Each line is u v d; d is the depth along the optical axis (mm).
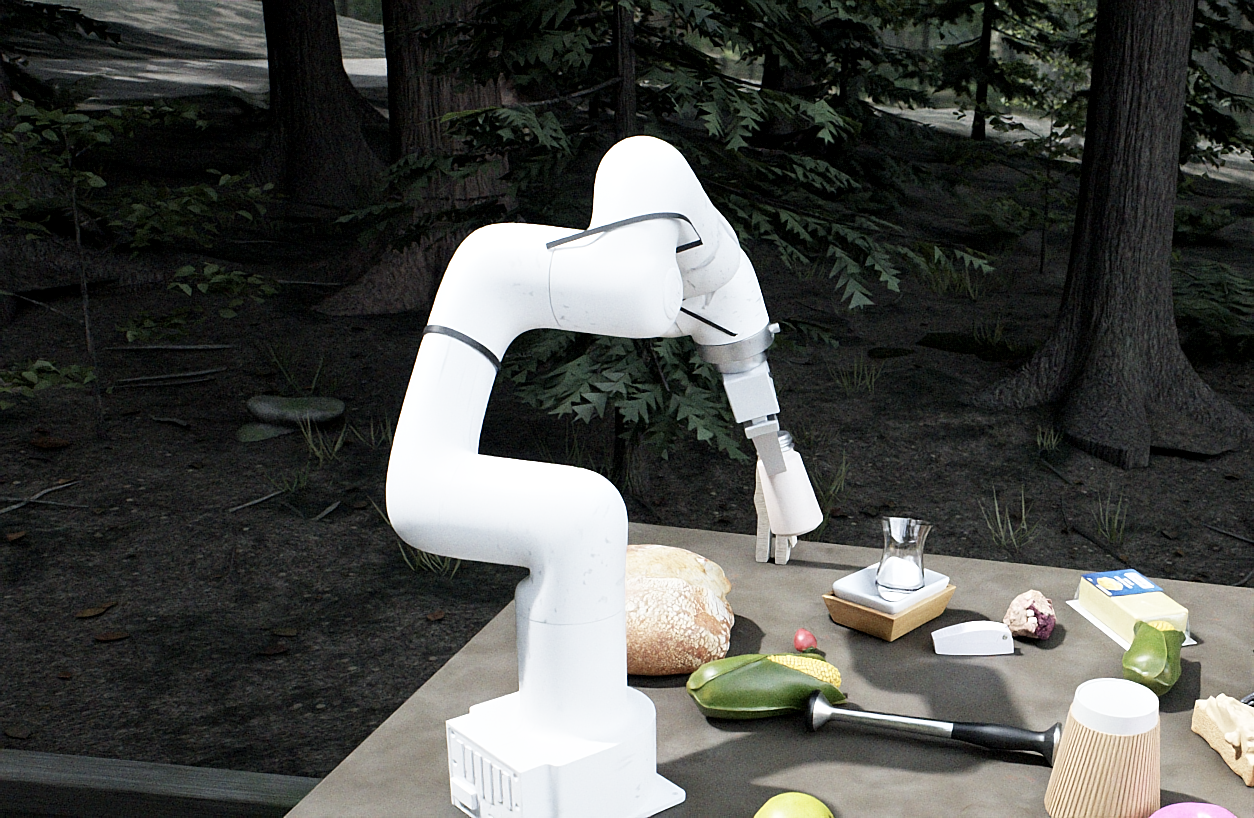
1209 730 1294
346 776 1071
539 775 984
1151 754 1118
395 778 1076
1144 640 1372
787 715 1252
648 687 1271
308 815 1016
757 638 1400
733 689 1202
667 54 4506
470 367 1007
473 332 1008
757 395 1316
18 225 3706
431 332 992
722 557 1597
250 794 2441
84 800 2422
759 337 1300
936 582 1477
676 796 1090
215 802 2427
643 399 3356
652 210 1028
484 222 4111
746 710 1210
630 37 3832
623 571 1013
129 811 2432
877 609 1418
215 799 2425
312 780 2507
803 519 1408
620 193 1025
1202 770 1249
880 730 1247
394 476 961
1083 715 1104
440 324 993
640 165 1033
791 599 1505
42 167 3929
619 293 1016
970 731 1212
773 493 1396
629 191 1026
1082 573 1691
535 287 1016
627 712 1060
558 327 1048
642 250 1022
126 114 4150
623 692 1048
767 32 3867
